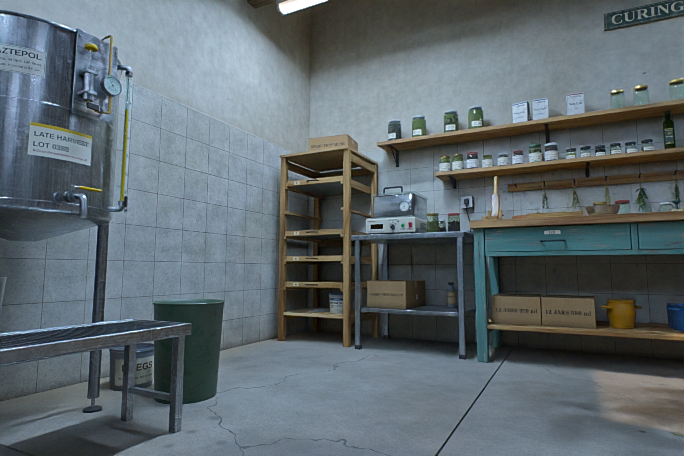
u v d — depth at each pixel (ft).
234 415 5.460
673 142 8.915
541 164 9.830
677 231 7.425
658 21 9.690
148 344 7.178
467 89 11.525
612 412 5.616
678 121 9.343
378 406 5.836
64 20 7.047
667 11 9.563
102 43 5.378
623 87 9.884
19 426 5.058
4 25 4.722
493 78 11.236
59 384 6.710
